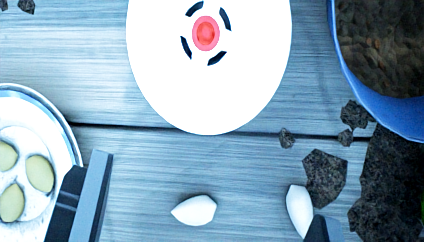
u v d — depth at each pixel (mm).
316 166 315
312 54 309
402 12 257
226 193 330
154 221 343
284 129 317
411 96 264
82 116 345
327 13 293
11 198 349
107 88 339
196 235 338
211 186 332
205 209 322
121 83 337
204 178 332
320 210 319
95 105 343
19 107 339
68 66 343
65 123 329
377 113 226
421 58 259
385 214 309
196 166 333
